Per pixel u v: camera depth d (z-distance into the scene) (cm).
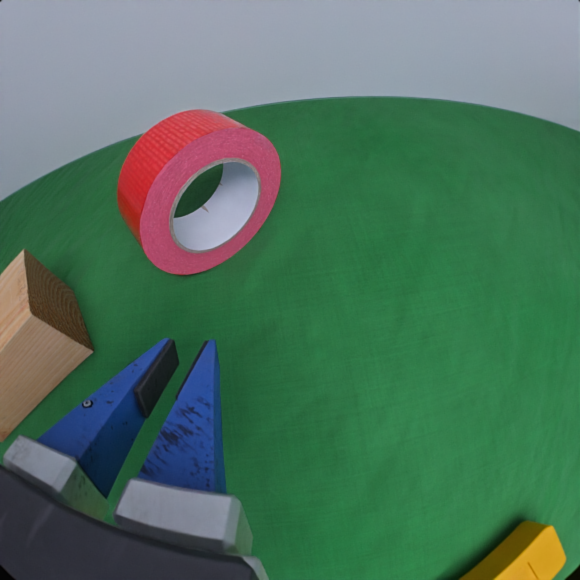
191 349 23.4
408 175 30.9
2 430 17.5
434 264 25.4
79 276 27.8
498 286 23.9
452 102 39.7
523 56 28.0
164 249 20.5
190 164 17.2
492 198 28.9
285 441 19.7
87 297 26.4
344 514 16.7
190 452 5.3
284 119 37.3
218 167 33.3
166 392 21.8
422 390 20.5
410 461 18.1
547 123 39.3
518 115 39.4
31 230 32.8
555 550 7.5
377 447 18.9
